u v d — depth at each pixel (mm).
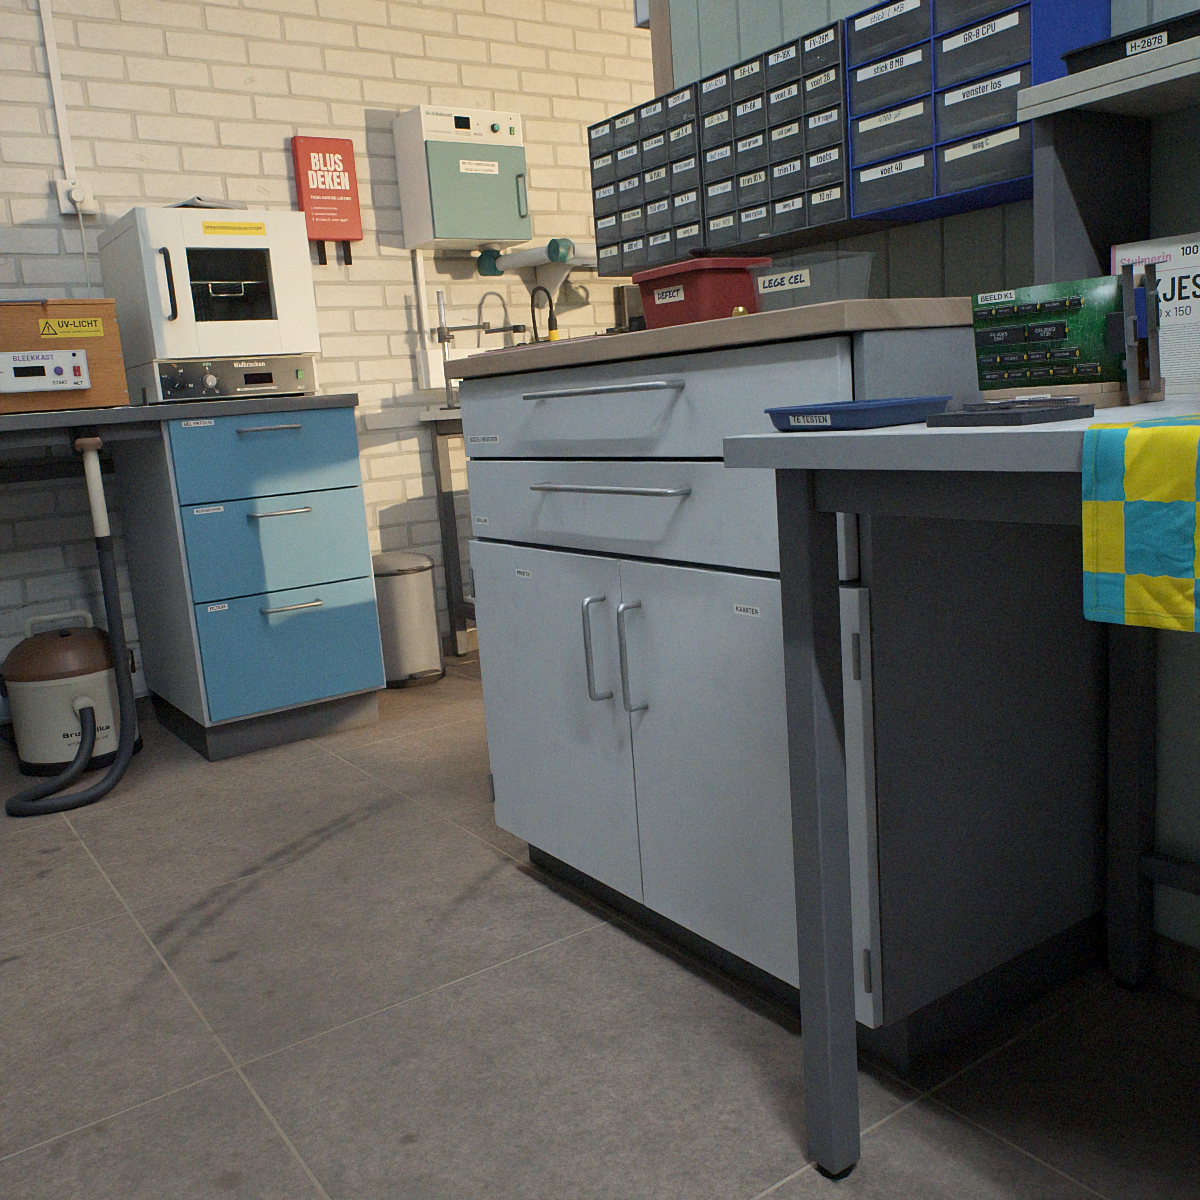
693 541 1384
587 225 3878
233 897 1950
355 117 3375
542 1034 1455
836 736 1070
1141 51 1113
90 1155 1280
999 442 779
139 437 2543
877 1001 1260
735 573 1336
